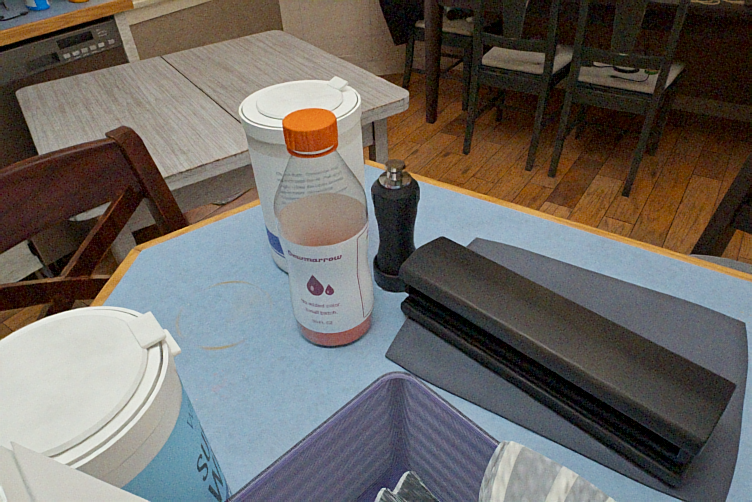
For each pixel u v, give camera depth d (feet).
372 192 1.766
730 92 9.312
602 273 1.988
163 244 2.265
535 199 7.765
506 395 1.565
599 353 1.378
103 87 5.232
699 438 1.197
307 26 11.213
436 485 1.312
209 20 9.623
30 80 5.645
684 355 1.650
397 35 9.999
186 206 4.189
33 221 2.346
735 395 1.528
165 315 1.921
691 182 7.925
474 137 9.414
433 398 1.164
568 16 7.516
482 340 1.627
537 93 7.835
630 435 1.371
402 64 12.000
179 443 0.934
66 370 0.866
